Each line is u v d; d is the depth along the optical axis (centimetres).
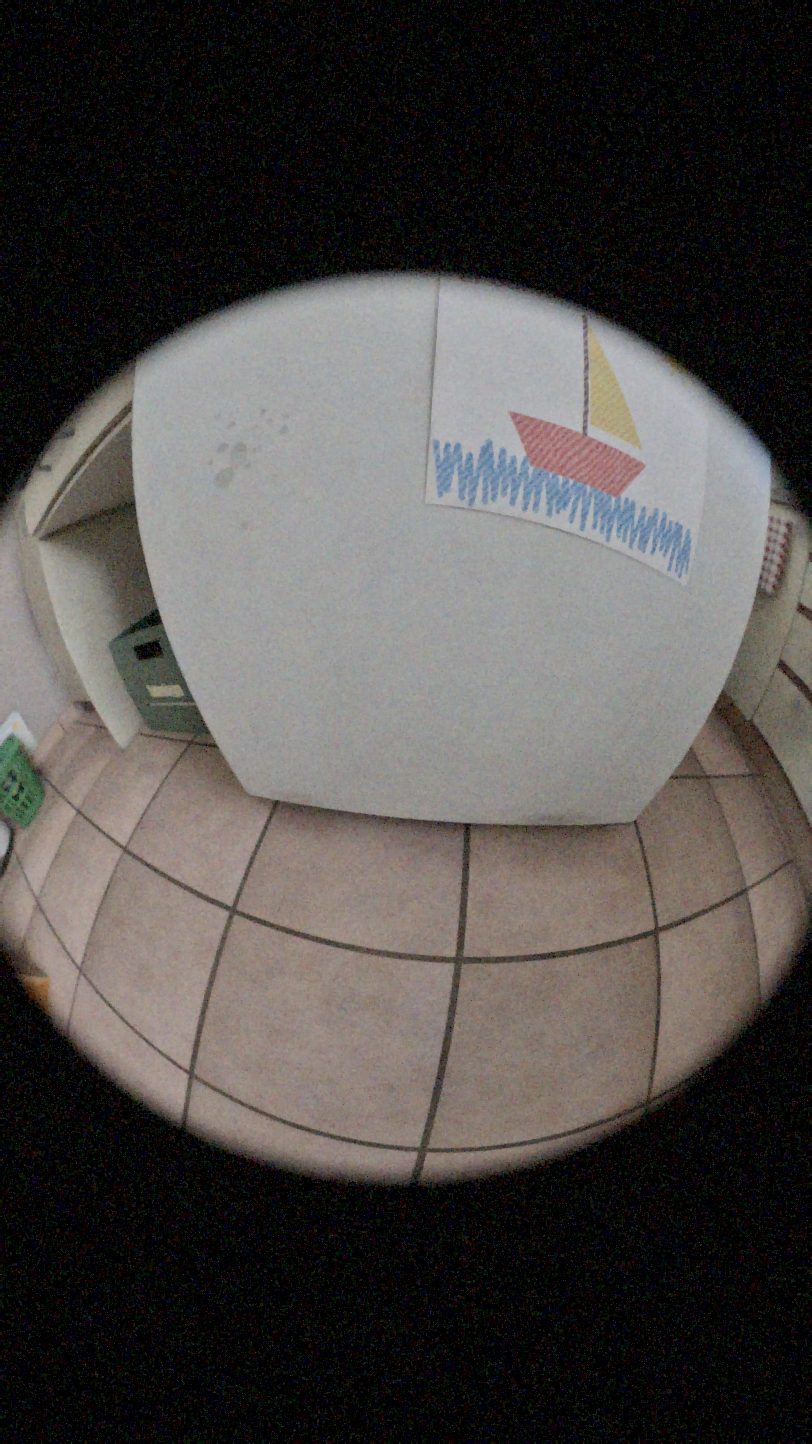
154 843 40.9
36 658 46.8
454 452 11.8
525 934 31.6
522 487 12.7
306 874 40.0
